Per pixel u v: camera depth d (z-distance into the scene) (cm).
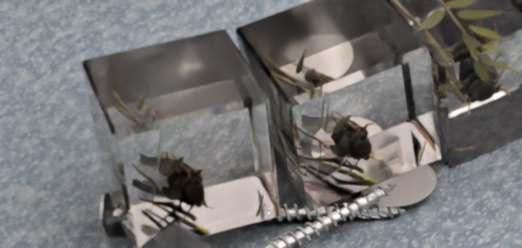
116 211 44.9
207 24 51.3
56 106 49.4
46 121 48.9
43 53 51.1
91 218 46.0
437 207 45.0
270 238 44.8
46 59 50.9
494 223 44.4
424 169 45.8
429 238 44.2
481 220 44.5
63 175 47.3
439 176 45.8
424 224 44.6
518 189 45.2
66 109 49.2
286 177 46.4
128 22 51.8
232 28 51.1
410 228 44.6
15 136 48.6
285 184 46.2
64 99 49.5
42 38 51.6
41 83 50.1
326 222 43.8
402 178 45.5
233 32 50.9
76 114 49.0
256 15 51.4
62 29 51.8
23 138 48.5
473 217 44.6
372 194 44.3
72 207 46.4
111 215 44.8
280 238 43.5
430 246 44.0
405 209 45.1
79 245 45.3
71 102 49.4
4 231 46.0
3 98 49.8
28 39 51.7
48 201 46.6
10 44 51.6
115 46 51.0
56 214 46.2
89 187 46.8
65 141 48.3
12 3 53.0
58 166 47.6
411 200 44.6
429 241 44.2
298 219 44.7
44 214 46.3
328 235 44.7
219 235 45.1
